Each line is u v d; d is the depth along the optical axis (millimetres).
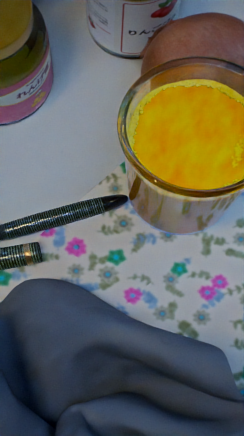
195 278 543
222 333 535
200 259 546
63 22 590
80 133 570
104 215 553
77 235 549
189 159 451
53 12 592
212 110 458
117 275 543
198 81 461
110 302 539
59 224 544
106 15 530
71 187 560
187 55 504
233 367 529
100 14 534
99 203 542
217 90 460
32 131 570
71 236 549
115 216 553
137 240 549
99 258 546
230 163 450
